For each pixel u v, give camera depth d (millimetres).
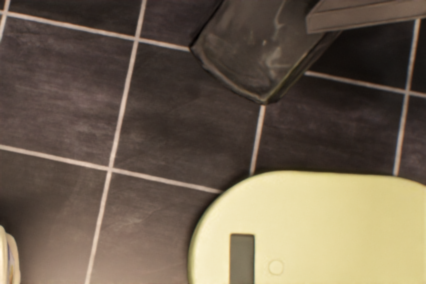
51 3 557
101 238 527
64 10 556
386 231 502
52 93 545
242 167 535
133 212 530
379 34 550
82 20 554
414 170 533
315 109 541
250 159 535
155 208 530
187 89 545
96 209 531
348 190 507
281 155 536
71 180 534
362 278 497
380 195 506
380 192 507
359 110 541
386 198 506
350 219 504
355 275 498
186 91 544
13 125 541
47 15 555
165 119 541
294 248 501
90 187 533
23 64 549
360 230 502
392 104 541
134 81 546
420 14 354
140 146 538
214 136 539
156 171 535
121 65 548
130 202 531
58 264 525
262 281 497
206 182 533
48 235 528
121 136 539
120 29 553
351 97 542
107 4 556
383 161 534
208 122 540
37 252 526
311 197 506
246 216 505
